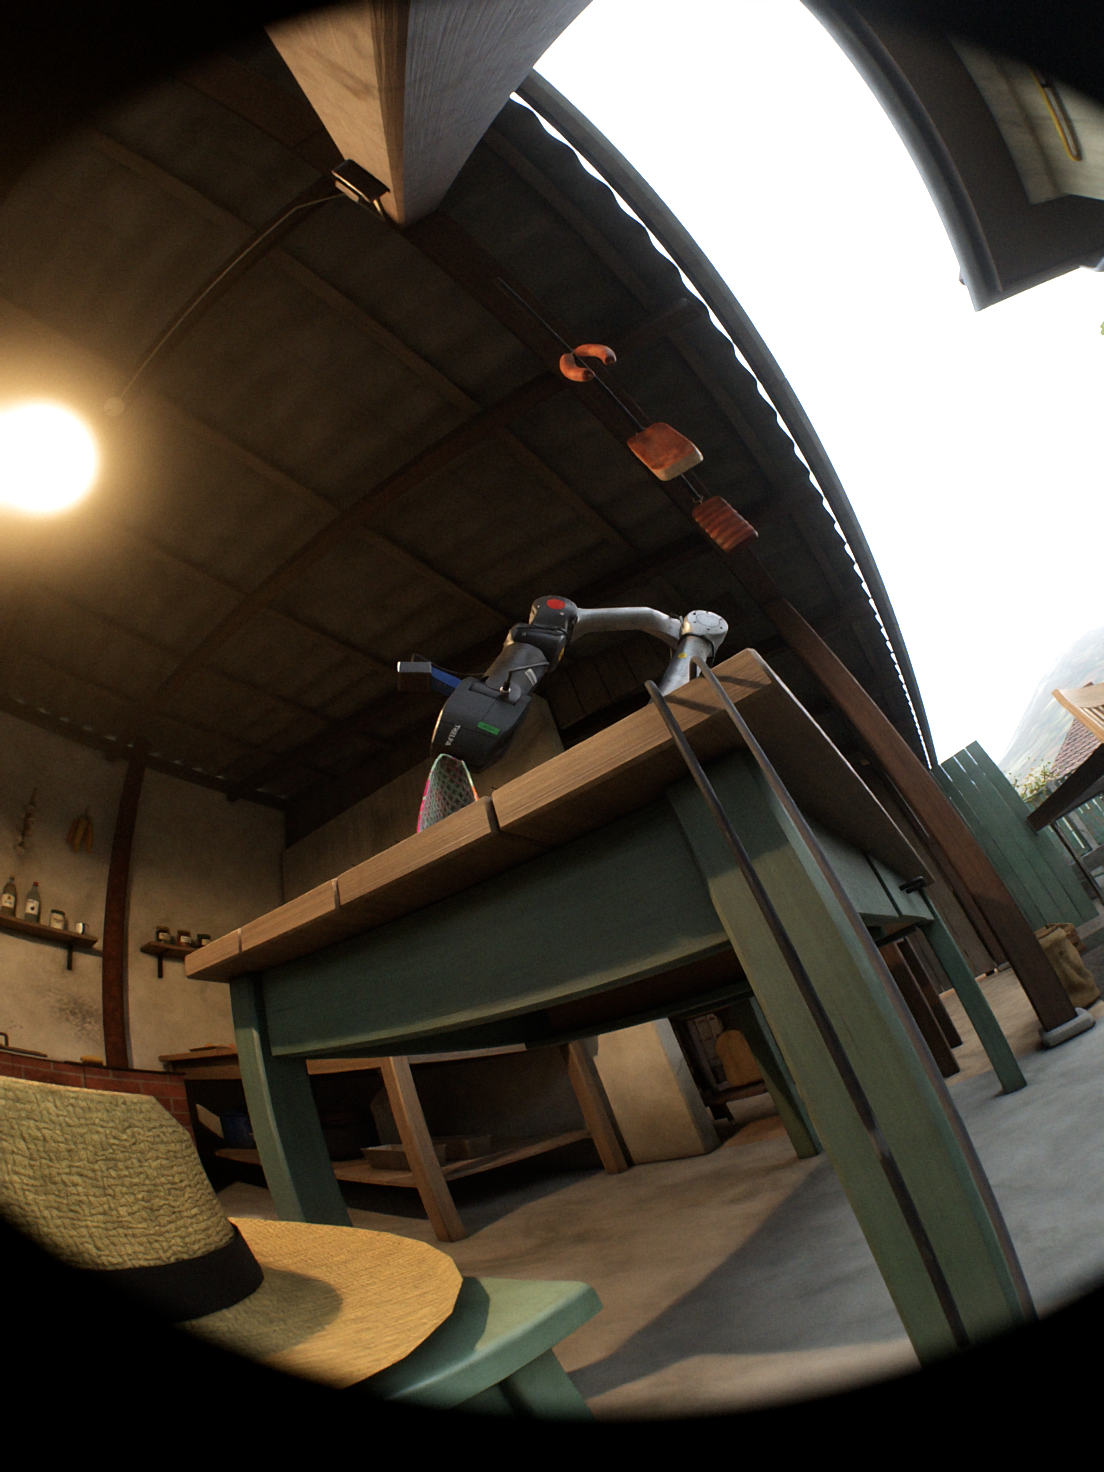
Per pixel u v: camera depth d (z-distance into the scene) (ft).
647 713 1.070
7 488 4.546
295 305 4.010
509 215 3.611
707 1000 2.123
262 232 2.799
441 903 1.362
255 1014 1.530
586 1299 0.335
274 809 12.602
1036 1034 4.175
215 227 2.913
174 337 3.409
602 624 2.818
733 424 5.895
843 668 6.820
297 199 2.615
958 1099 3.416
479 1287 0.366
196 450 5.119
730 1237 2.145
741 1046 6.311
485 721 2.076
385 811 10.388
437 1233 2.814
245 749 10.550
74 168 1.541
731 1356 0.757
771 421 6.124
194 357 4.105
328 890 1.354
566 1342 1.042
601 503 6.951
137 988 6.929
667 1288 1.558
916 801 5.596
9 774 7.105
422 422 5.506
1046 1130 1.920
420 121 0.553
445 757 1.993
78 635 7.155
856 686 6.616
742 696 0.976
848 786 1.481
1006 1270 0.307
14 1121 0.215
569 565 8.029
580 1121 5.563
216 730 10.276
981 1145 2.208
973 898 4.780
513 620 8.615
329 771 12.406
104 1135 0.294
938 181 4.291
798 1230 1.975
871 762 14.230
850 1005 0.740
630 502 7.095
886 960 5.464
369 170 1.118
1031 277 5.555
